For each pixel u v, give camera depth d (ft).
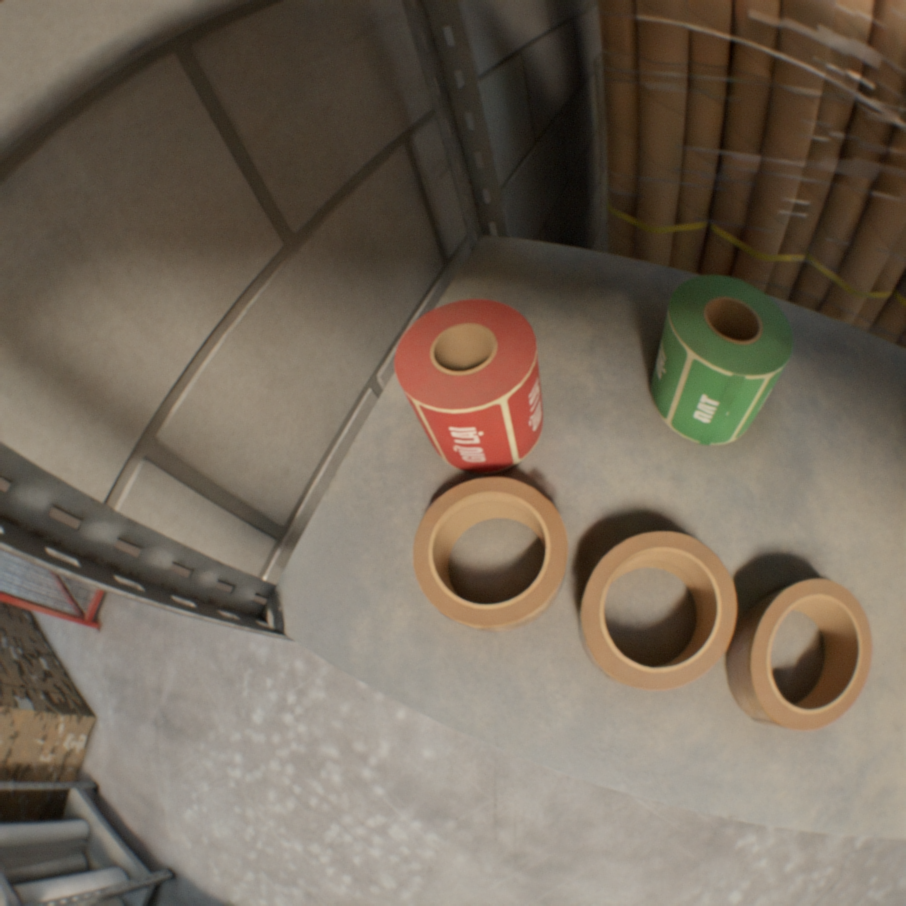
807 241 1.604
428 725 3.863
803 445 1.027
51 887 1.790
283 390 1.262
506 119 1.923
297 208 1.065
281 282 1.118
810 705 0.664
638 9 1.046
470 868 3.021
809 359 1.140
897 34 0.543
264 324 1.116
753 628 0.756
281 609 1.150
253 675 4.426
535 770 3.443
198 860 3.278
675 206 1.839
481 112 1.202
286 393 1.277
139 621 5.047
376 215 1.368
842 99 0.924
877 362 1.066
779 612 0.734
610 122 1.647
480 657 0.991
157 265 0.768
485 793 3.416
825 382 1.091
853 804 0.543
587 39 2.648
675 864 2.596
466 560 1.114
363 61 1.009
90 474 0.754
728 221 1.771
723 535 0.986
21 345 0.543
